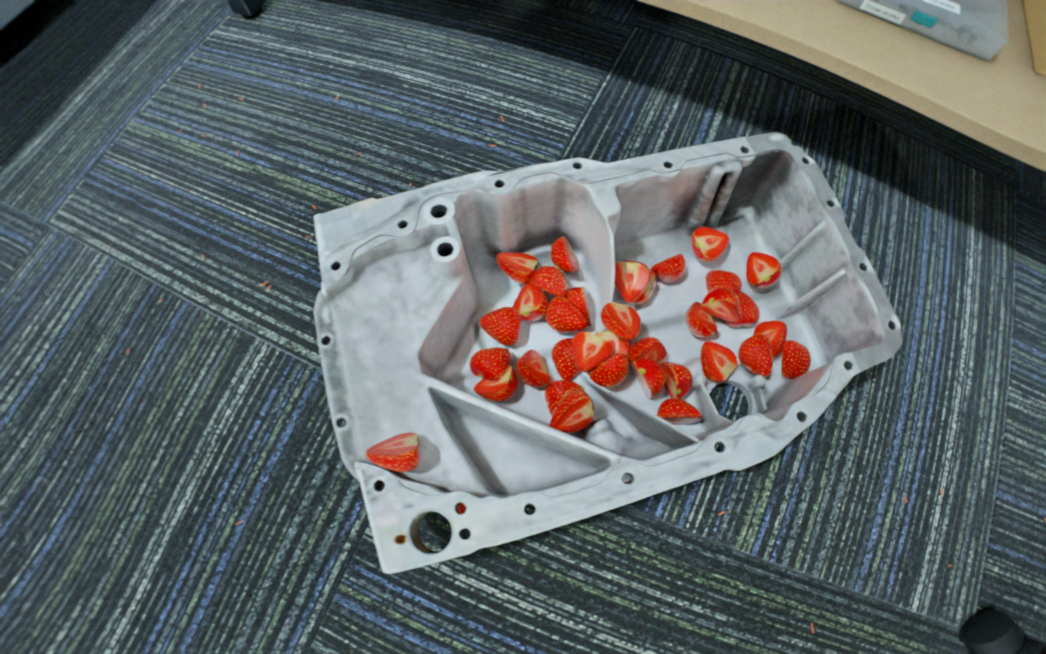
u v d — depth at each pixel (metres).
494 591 0.450
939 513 0.471
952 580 0.447
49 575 0.435
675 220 0.550
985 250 0.579
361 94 0.639
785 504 0.477
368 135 0.615
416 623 0.438
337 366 0.412
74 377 0.507
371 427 0.400
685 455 0.382
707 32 0.689
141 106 0.643
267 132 0.620
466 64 0.657
